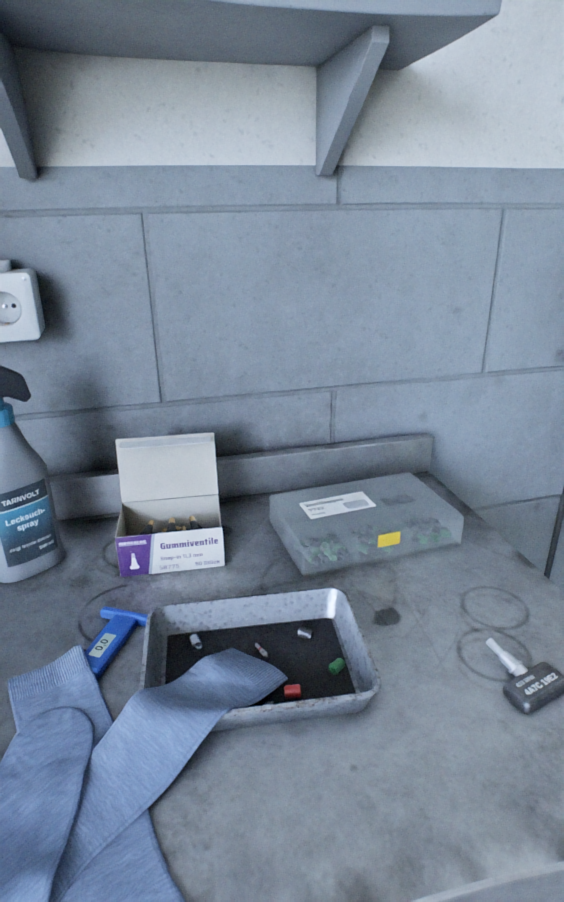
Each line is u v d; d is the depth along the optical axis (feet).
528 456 3.186
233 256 2.365
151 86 2.056
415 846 1.220
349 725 1.504
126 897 1.143
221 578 2.098
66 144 2.061
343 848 1.216
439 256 2.592
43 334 2.298
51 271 2.215
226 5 1.497
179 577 2.107
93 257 2.234
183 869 1.185
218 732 1.489
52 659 1.734
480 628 1.838
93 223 2.186
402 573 2.114
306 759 1.413
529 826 1.263
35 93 1.981
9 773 1.375
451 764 1.392
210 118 2.145
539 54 2.358
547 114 2.460
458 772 1.372
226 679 1.574
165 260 2.305
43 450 2.484
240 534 2.371
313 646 1.763
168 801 1.315
